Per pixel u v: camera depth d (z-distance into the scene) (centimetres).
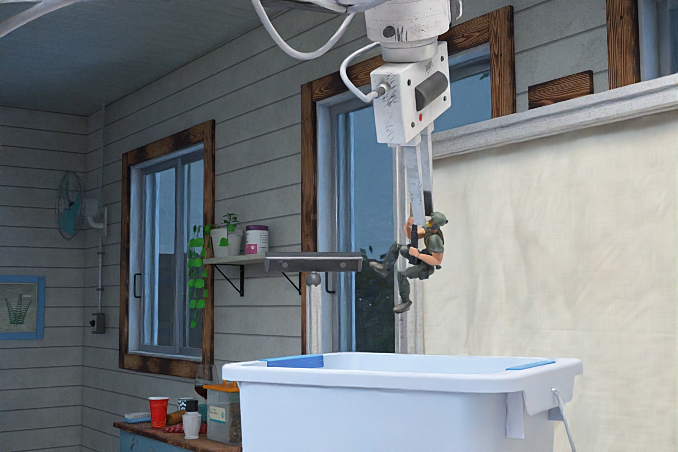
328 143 311.1
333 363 107.5
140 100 445.5
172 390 397.7
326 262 148.7
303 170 312.4
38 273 487.6
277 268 147.9
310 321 147.8
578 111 131.9
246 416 88.2
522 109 229.7
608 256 130.6
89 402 485.2
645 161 126.8
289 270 148.3
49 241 492.7
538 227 142.1
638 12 201.5
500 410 78.5
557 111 134.1
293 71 324.8
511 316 146.9
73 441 491.9
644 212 126.6
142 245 448.2
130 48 380.3
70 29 353.5
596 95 128.1
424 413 78.0
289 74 327.1
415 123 91.5
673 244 122.2
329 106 312.7
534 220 142.9
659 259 124.2
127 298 445.4
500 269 148.9
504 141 146.4
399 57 90.0
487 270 151.2
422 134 97.4
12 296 477.3
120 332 447.7
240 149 355.7
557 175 139.9
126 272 446.2
